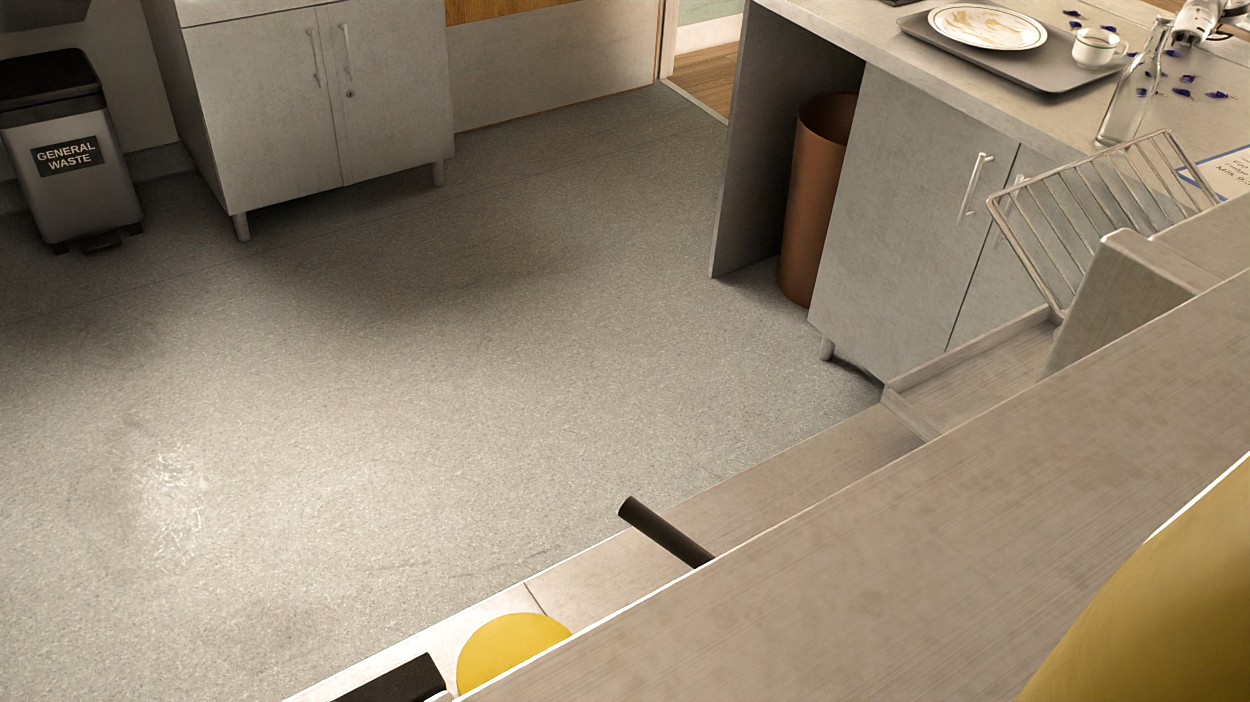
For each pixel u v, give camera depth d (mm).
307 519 2146
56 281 2747
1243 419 335
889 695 247
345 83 2777
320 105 2772
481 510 2191
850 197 2275
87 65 2696
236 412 2387
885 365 2369
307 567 2048
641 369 2587
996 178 1910
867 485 302
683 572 975
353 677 869
